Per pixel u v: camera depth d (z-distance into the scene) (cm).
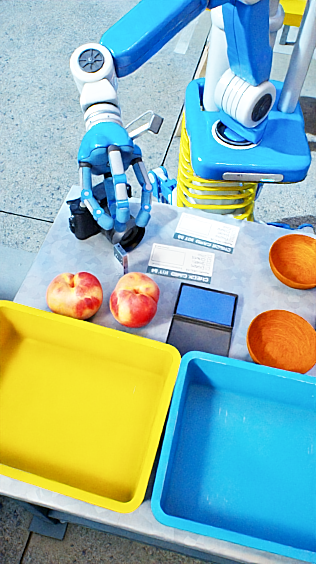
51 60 260.7
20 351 75.2
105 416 69.6
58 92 242.9
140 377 73.5
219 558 108.2
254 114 106.8
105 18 292.1
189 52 272.7
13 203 194.7
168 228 92.9
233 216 157.9
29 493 63.2
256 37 91.3
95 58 70.9
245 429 69.4
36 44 270.0
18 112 231.3
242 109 104.9
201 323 79.5
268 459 67.0
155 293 76.1
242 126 114.5
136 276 76.1
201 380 71.9
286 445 68.3
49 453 66.1
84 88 70.6
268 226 94.5
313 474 66.1
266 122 112.5
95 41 275.1
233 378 69.3
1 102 235.5
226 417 70.4
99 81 70.7
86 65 70.7
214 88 120.2
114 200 74.1
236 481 65.1
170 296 83.3
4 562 119.8
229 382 70.5
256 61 96.3
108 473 64.9
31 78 249.3
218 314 79.9
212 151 114.0
